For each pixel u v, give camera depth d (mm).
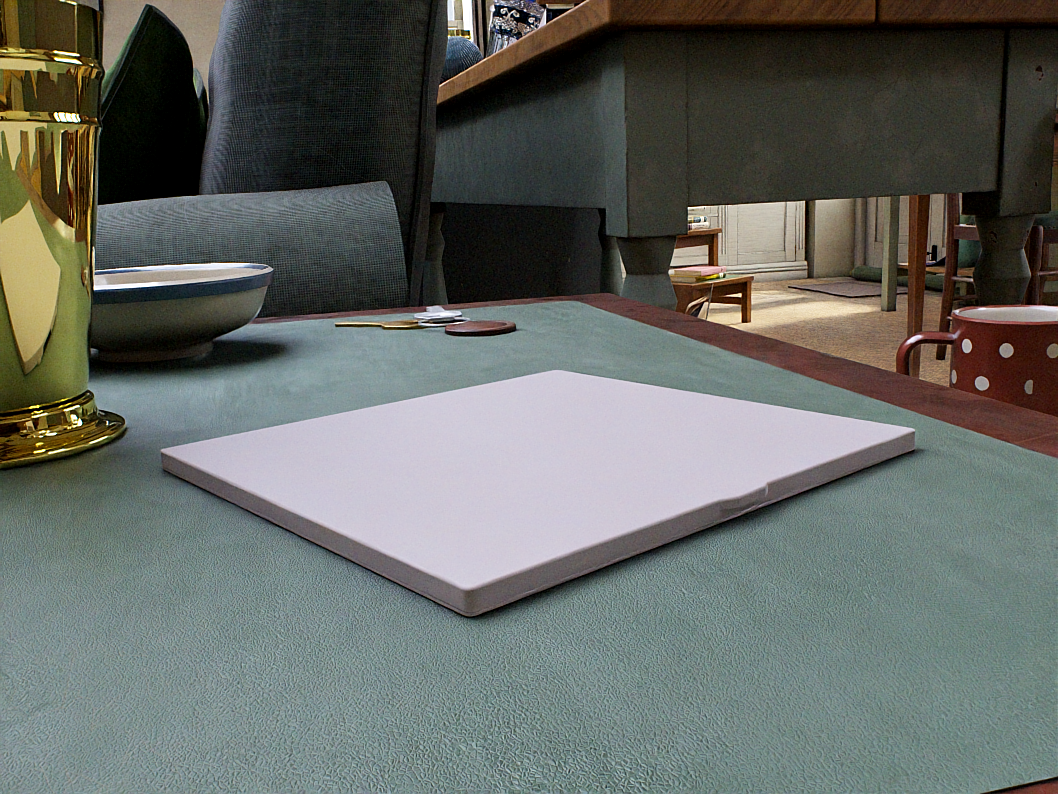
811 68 784
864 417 286
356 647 156
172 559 198
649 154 760
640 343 430
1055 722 127
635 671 145
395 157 757
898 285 5442
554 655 151
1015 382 612
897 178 821
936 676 140
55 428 284
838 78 791
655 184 765
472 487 218
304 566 191
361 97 738
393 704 138
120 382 392
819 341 3797
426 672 147
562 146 918
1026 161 844
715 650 150
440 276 1775
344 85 733
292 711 138
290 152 734
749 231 5865
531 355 412
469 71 1152
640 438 252
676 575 179
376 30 733
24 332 273
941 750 122
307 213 699
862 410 294
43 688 147
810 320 4335
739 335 442
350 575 185
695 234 4283
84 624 169
